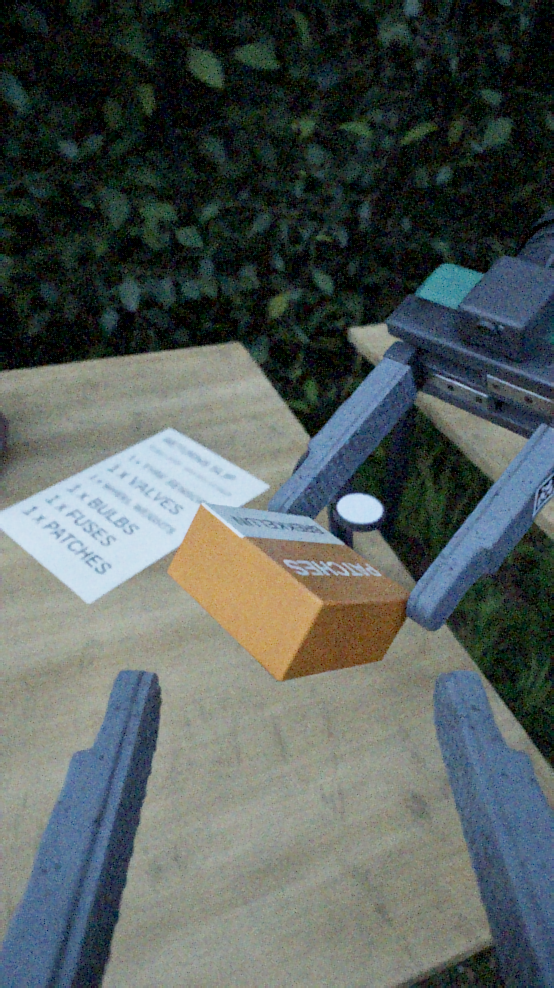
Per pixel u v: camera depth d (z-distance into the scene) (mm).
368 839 385
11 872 362
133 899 354
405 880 368
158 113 1842
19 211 1476
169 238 1487
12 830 380
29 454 669
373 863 375
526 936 130
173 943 339
